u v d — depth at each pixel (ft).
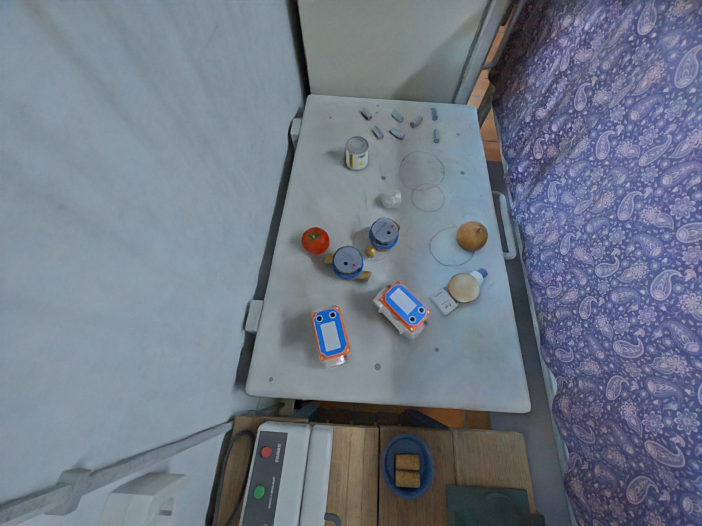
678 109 1.430
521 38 3.065
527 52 2.897
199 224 1.366
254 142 1.973
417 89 3.023
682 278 1.344
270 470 1.520
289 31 2.626
